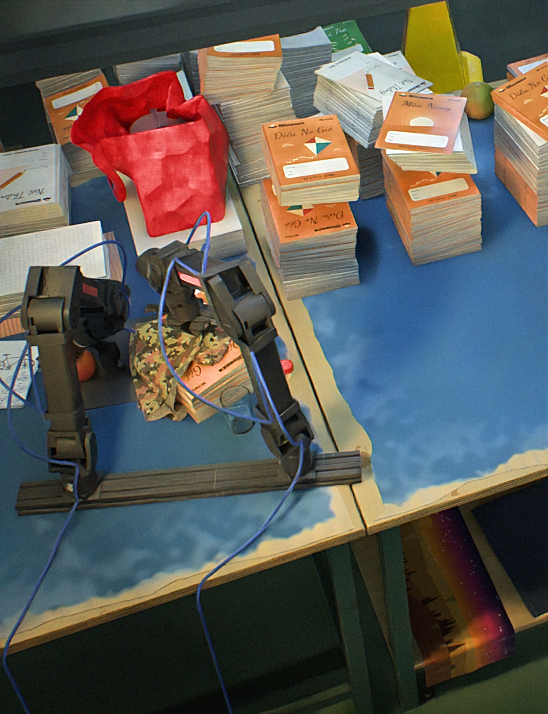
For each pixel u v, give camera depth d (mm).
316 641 2992
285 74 3662
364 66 3073
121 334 2707
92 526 2323
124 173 2760
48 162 2991
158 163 2760
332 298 2807
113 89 2880
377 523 2338
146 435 2493
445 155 2706
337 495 2385
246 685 2902
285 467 2356
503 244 2959
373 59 3111
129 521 2333
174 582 2234
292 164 2656
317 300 2802
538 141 2861
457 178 2870
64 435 2258
